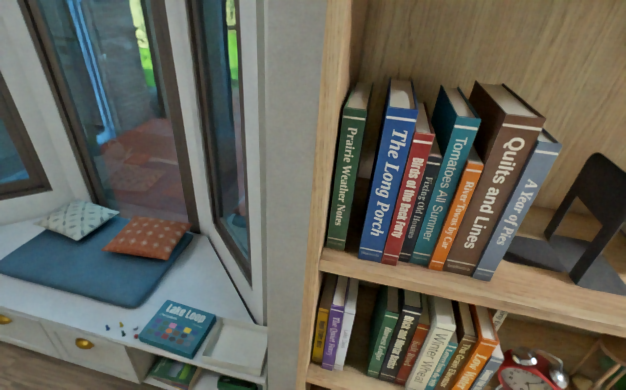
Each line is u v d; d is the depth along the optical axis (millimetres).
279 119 686
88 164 1952
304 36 589
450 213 420
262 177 1028
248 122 986
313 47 595
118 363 1527
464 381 579
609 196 430
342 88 377
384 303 588
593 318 417
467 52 533
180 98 1542
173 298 1586
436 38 534
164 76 1525
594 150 564
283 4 570
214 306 1560
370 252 475
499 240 423
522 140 355
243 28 852
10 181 1914
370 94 436
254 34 808
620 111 525
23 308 1494
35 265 1626
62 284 1555
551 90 533
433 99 584
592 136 554
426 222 442
